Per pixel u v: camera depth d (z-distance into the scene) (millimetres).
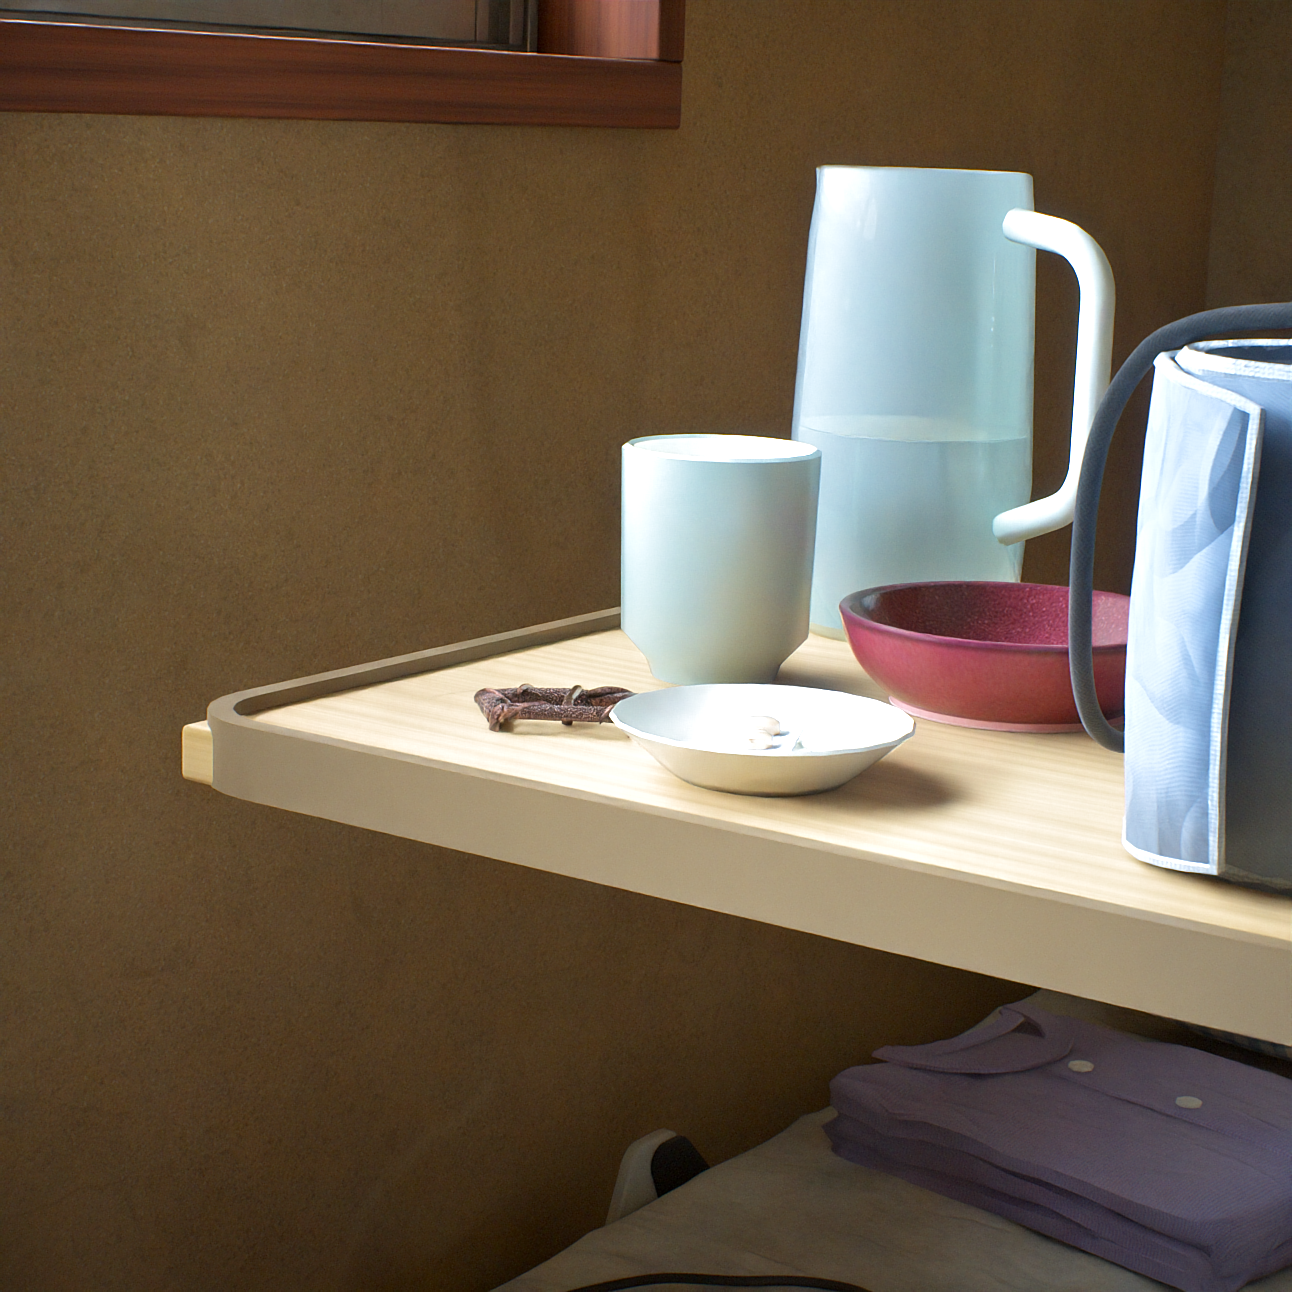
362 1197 1336
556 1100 1467
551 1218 1479
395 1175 1356
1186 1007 639
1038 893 661
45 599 1103
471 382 1316
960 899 671
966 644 838
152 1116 1201
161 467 1148
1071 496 958
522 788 749
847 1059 1740
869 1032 1760
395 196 1250
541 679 914
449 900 1361
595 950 1478
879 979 1761
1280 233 2006
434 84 1234
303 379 1215
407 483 1286
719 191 1474
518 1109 1438
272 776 804
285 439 1211
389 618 1290
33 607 1099
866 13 1576
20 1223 1142
